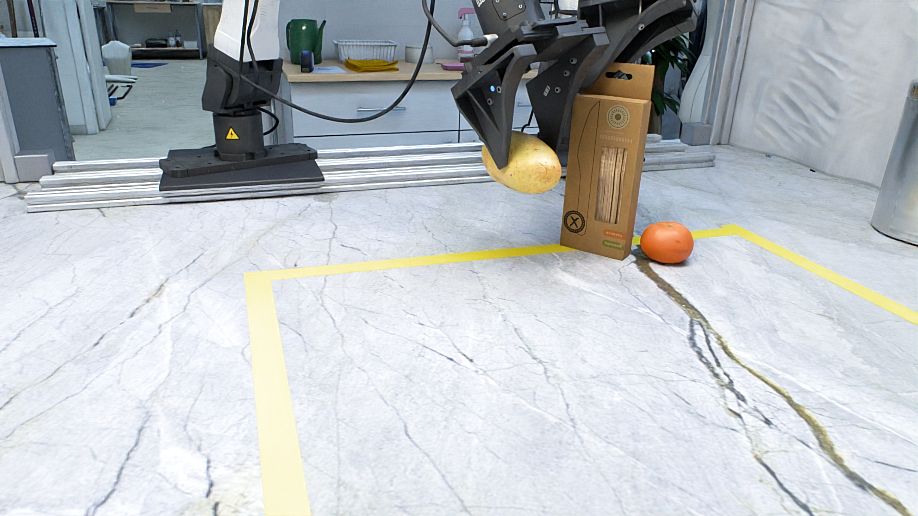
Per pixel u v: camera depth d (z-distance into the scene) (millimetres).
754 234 761
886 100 940
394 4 2566
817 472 382
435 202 840
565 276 634
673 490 365
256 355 483
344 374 464
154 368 464
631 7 629
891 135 931
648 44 648
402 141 2325
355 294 584
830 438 412
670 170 1027
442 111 2332
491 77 578
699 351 508
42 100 3040
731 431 416
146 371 460
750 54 1152
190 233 712
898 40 914
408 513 343
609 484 368
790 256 699
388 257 665
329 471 371
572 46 595
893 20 916
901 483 376
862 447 405
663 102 3108
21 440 388
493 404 435
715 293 608
